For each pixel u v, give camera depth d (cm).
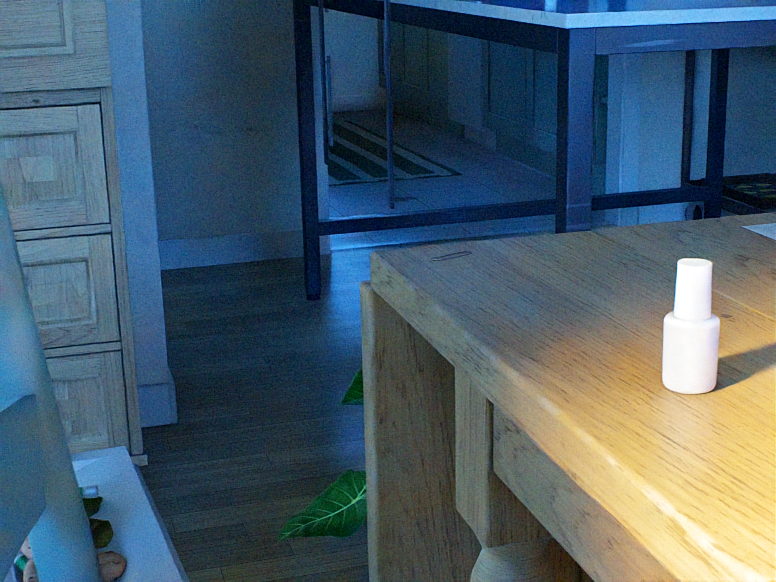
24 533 58.6
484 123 544.3
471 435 82.1
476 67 545.2
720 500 46.7
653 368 60.9
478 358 65.3
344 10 268.7
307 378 277.1
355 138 601.9
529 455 73.3
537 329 67.4
